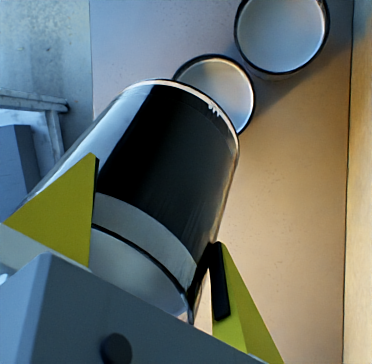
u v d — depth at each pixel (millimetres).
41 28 1499
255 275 526
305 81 492
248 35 415
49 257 80
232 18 495
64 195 125
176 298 184
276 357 159
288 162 505
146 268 177
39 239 108
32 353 67
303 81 492
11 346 70
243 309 162
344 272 516
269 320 530
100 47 521
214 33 500
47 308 73
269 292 526
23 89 1534
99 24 518
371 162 402
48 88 1520
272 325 530
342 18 479
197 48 505
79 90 1506
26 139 1349
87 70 1494
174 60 510
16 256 98
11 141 1295
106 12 515
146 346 85
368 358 413
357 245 453
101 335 79
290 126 500
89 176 140
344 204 502
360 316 441
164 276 177
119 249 174
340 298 515
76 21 1479
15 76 1532
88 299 81
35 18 1498
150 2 506
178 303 186
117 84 523
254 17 412
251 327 159
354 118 469
